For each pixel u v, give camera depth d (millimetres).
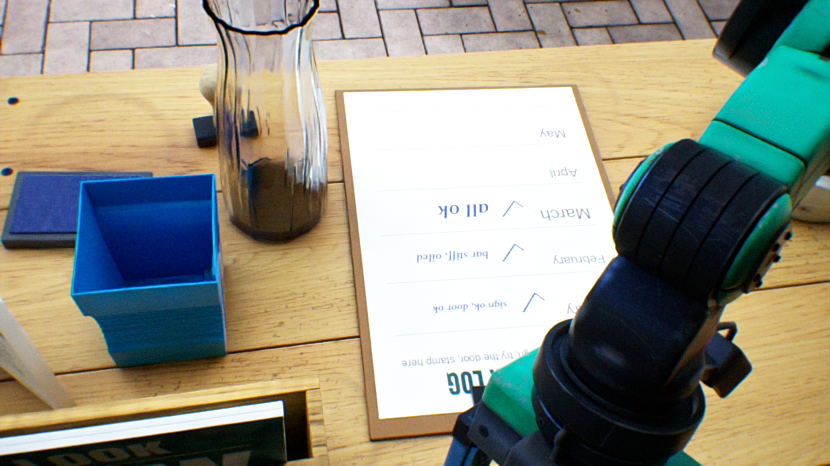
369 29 2029
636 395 242
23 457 284
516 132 668
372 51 1985
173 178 481
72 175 586
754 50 278
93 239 483
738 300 601
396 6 2091
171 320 489
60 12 1946
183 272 556
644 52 749
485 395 290
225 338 528
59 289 547
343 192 619
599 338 244
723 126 242
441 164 640
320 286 570
